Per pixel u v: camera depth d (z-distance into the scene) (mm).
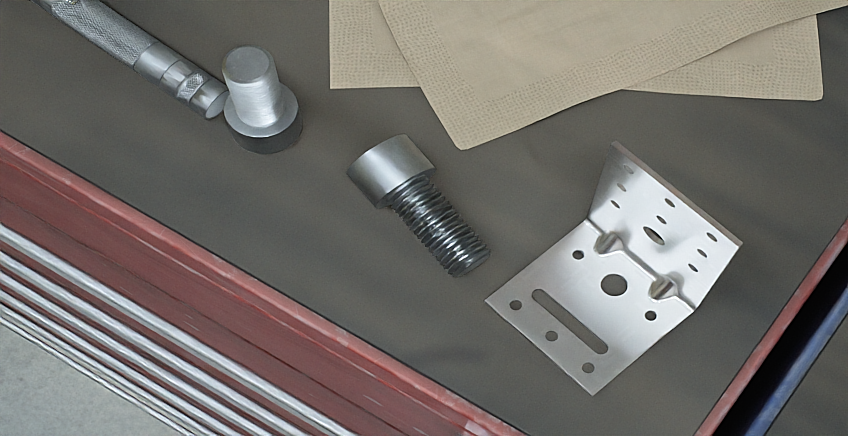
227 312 668
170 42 624
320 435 916
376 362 571
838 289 617
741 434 574
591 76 614
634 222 550
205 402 829
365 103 612
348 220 591
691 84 615
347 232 589
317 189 596
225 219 591
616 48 621
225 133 606
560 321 574
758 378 710
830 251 591
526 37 623
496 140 606
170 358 726
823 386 564
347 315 574
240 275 585
